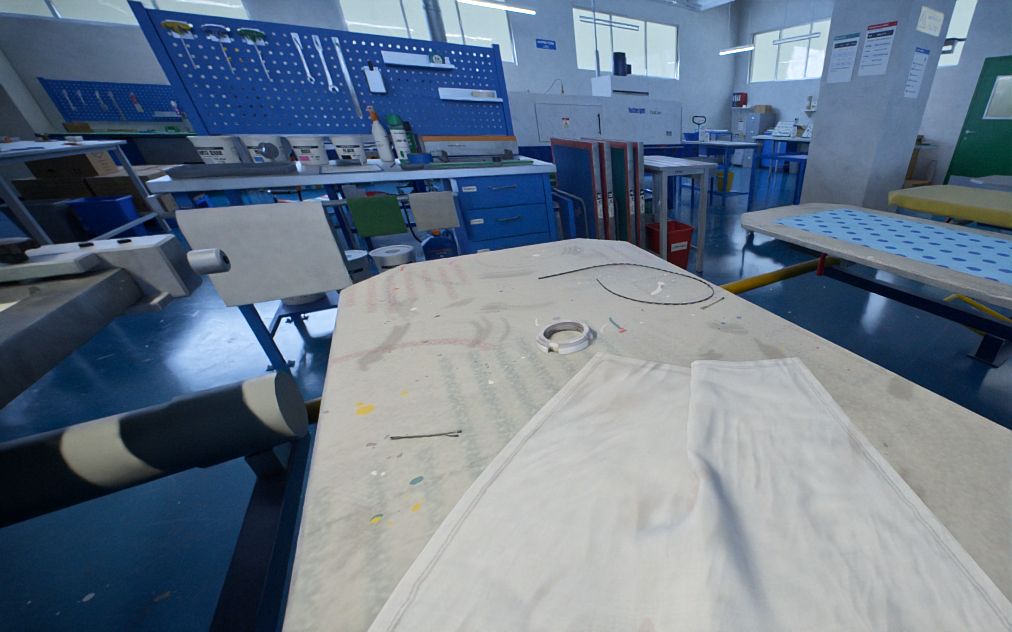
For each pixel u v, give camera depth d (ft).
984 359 6.410
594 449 0.906
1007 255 2.375
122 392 5.303
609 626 0.590
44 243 8.149
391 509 0.762
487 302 1.625
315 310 6.503
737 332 1.436
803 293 8.903
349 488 0.803
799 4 28.631
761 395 1.099
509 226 7.034
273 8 18.564
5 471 1.345
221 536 3.532
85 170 11.613
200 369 5.812
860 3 8.681
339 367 1.186
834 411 1.044
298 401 1.925
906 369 6.194
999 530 0.748
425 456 0.882
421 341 1.333
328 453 0.884
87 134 15.549
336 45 6.130
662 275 1.952
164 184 4.461
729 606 0.571
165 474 1.592
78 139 10.692
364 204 5.323
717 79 34.329
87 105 16.618
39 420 4.796
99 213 10.989
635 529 0.730
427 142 6.815
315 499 0.778
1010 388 5.795
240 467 4.223
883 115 8.899
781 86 31.644
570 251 2.278
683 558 0.618
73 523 3.614
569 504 0.775
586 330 1.349
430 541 0.702
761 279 3.964
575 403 1.052
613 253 2.260
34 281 1.374
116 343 6.411
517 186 6.845
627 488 0.812
